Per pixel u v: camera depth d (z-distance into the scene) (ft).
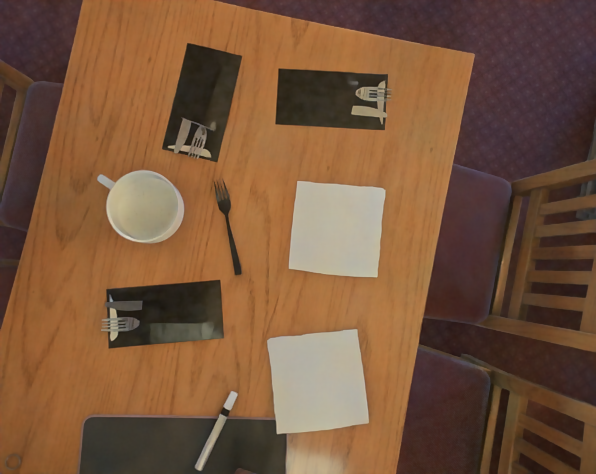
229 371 3.502
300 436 3.470
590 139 6.097
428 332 5.930
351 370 3.489
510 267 5.987
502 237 4.566
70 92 3.649
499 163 6.078
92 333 3.522
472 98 6.136
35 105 4.609
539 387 3.926
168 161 3.612
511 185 4.678
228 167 3.609
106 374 3.501
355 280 3.549
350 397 3.472
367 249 3.557
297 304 3.537
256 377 3.499
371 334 3.521
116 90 3.650
